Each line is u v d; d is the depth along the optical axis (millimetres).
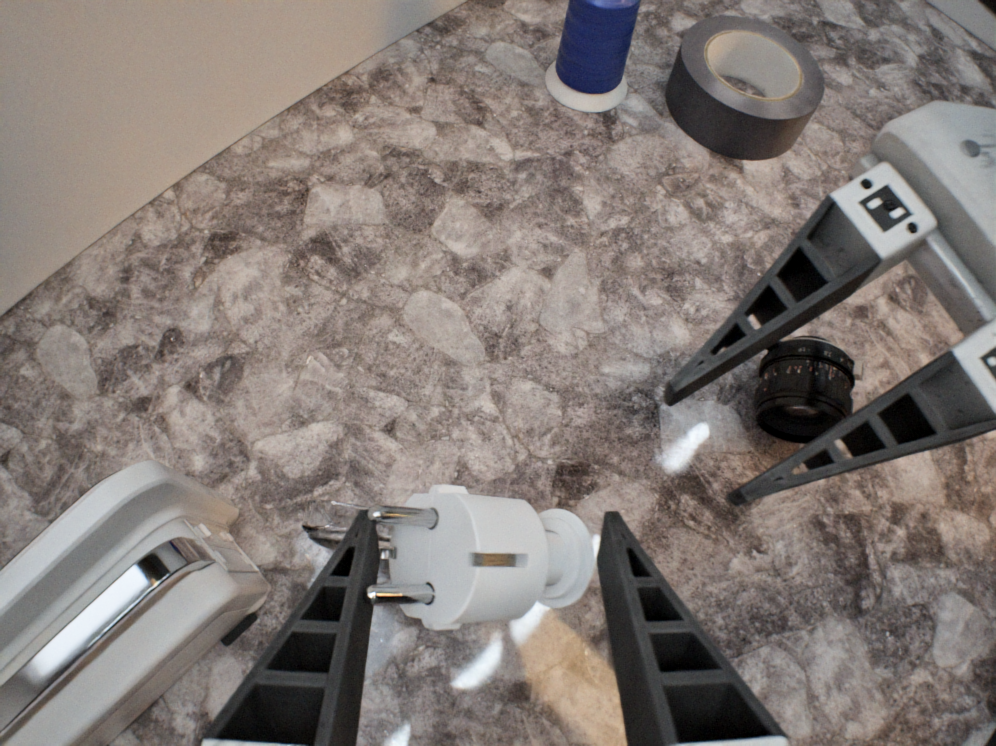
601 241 467
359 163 483
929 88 563
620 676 150
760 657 363
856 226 174
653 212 480
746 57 520
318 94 509
